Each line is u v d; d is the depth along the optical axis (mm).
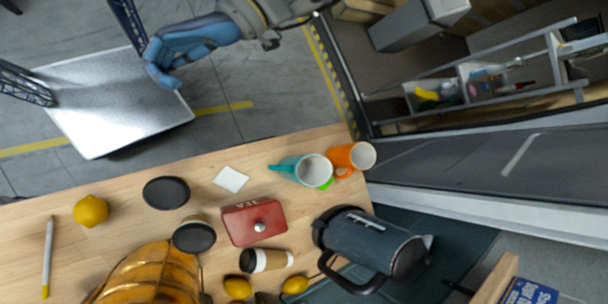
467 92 1031
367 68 1785
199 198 359
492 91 1253
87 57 757
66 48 836
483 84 1149
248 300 390
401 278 283
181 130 1112
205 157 366
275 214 353
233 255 381
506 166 433
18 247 230
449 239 493
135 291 176
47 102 665
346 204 495
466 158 583
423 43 2316
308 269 458
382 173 697
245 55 1276
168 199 246
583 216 216
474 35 2910
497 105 2362
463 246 447
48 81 694
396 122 1647
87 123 768
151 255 261
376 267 308
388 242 314
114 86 813
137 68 854
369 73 1793
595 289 232
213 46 210
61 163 841
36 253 240
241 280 362
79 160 878
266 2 171
